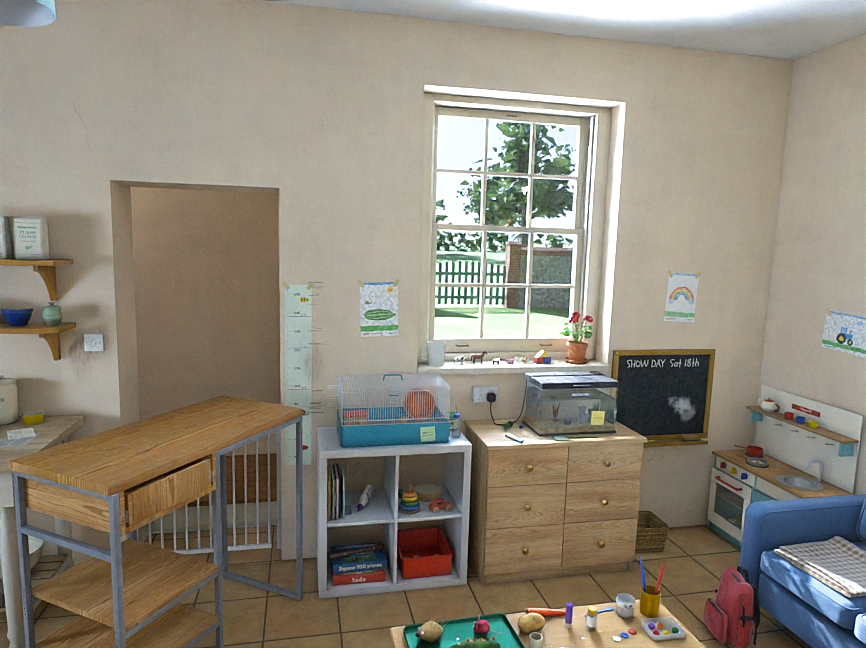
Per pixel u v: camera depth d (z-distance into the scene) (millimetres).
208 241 4146
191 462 2302
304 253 3112
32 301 2870
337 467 3096
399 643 1898
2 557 2396
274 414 2706
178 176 2931
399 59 3079
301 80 2991
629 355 3590
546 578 3201
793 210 3571
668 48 3386
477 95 3311
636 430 3673
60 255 2868
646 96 3397
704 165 3536
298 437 2824
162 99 2869
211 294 4199
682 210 3546
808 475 3403
